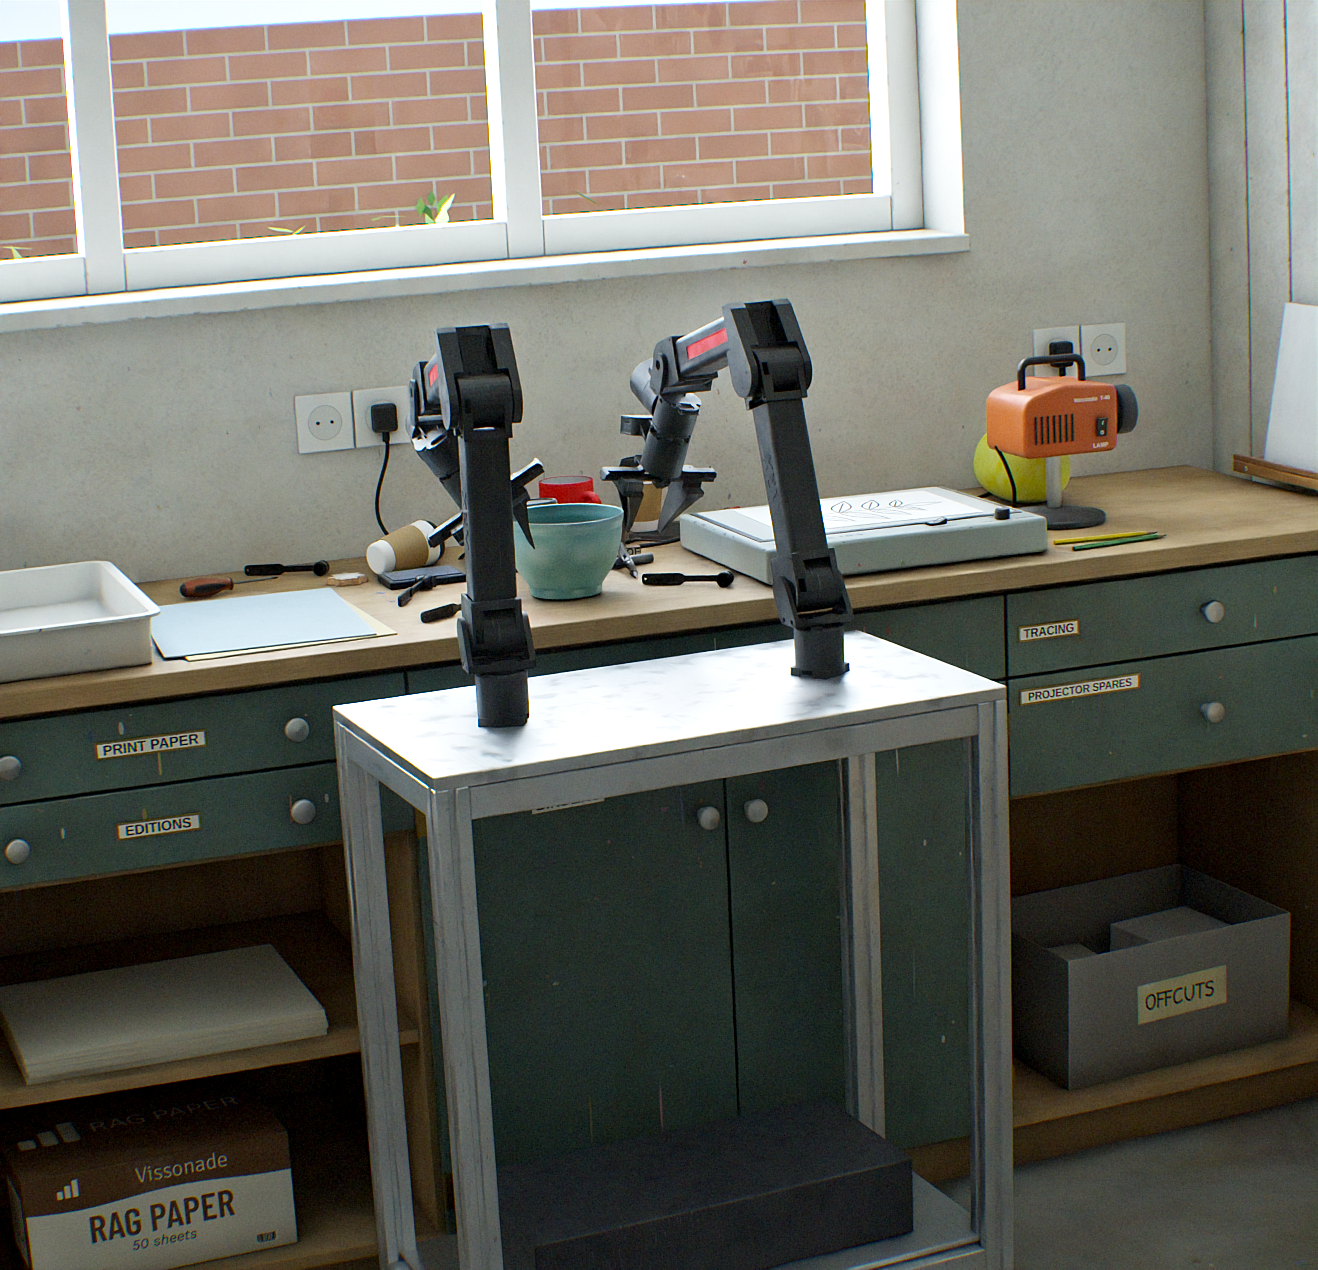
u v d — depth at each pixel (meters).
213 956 3.630
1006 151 4.112
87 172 3.765
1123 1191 3.703
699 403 3.485
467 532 3.013
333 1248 3.429
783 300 3.248
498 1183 3.242
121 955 3.759
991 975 3.166
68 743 3.161
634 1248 3.115
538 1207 3.167
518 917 3.406
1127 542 3.665
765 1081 3.576
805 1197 3.200
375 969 3.219
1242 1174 3.731
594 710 3.088
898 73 4.176
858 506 3.741
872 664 3.246
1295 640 3.748
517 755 2.905
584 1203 3.172
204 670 3.182
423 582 3.578
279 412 3.787
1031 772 3.633
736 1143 3.329
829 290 4.050
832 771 3.525
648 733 2.971
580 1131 3.493
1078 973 3.797
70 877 3.191
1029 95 4.108
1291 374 4.018
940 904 3.620
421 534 3.717
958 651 3.559
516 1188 3.225
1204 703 3.712
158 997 3.474
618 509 3.512
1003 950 3.167
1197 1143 3.850
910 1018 3.637
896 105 4.184
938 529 3.553
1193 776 4.365
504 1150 3.459
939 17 4.095
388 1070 3.246
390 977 3.221
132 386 3.706
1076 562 3.574
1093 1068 3.839
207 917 3.874
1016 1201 3.695
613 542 3.456
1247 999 3.932
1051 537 3.738
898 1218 3.261
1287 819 4.102
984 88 4.079
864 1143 3.306
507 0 3.935
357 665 3.248
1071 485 4.165
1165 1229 3.572
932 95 4.154
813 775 3.516
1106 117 4.162
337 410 3.807
